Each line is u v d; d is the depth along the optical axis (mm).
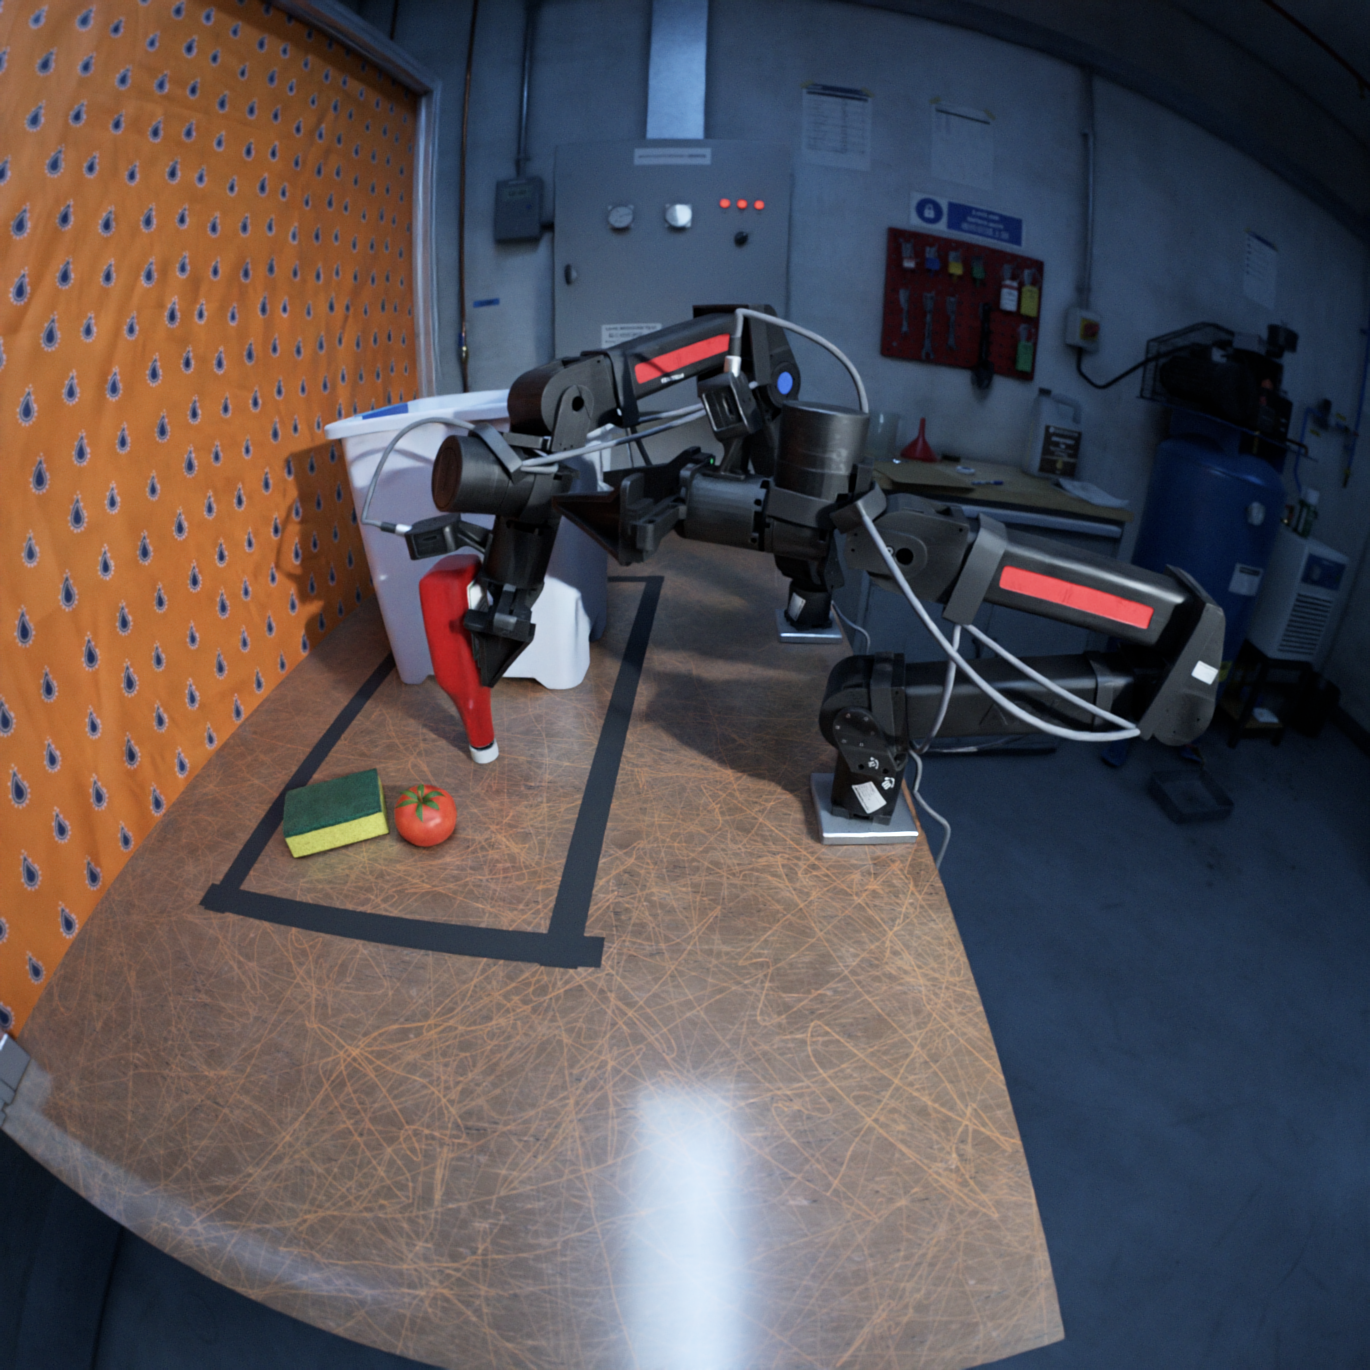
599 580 803
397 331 947
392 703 704
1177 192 1216
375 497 600
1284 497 1291
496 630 472
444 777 592
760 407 606
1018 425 1766
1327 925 1202
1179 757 1963
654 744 652
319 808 493
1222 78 853
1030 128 1185
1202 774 1812
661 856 517
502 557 500
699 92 1144
